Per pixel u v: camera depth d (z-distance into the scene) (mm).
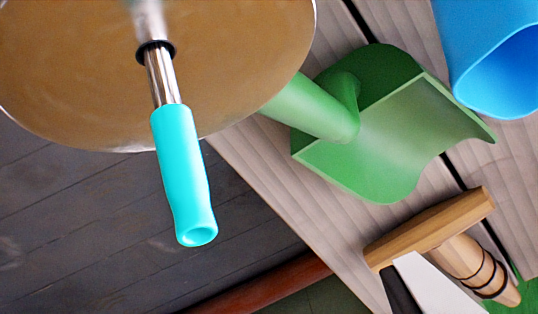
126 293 2507
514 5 530
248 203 2363
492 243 899
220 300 2588
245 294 2573
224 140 694
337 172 693
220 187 2289
